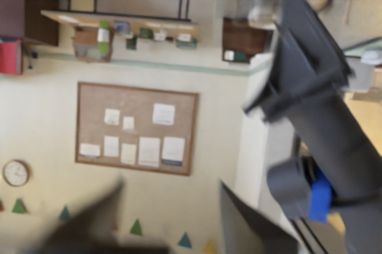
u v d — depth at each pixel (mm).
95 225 118
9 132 2627
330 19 790
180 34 2025
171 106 2437
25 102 2571
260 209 1355
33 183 2678
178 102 2429
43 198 2690
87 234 111
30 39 2100
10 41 2109
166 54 2395
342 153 236
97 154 2562
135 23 1839
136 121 2487
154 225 2625
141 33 1963
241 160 2237
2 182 2706
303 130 253
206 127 2451
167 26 1827
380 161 234
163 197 2578
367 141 236
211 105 2421
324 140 240
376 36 923
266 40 809
